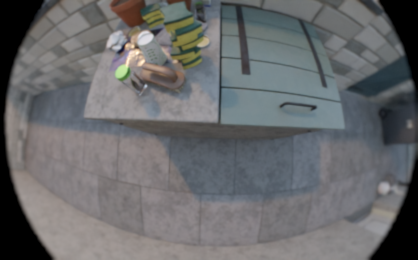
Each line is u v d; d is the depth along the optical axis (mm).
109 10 486
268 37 474
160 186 1113
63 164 1114
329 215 1011
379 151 1134
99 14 487
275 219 1042
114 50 424
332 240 702
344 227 806
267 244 957
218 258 814
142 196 1088
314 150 1169
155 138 1197
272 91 431
